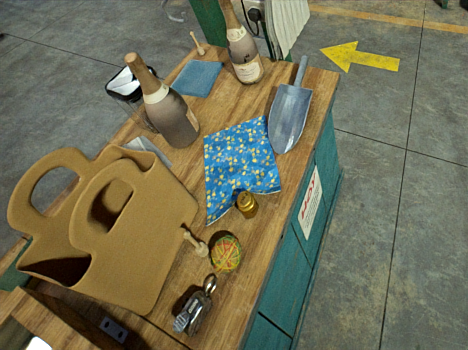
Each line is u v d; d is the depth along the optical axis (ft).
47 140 6.030
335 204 4.131
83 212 1.405
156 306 1.879
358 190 4.666
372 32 7.419
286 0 3.212
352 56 6.865
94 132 6.053
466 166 4.768
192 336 1.738
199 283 1.943
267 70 3.315
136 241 1.721
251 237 2.108
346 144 5.265
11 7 10.445
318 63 6.821
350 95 6.051
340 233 4.258
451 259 3.899
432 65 6.408
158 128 2.483
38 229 1.570
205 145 2.687
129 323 1.832
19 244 2.241
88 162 1.819
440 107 5.615
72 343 1.520
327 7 8.421
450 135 5.178
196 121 2.753
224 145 2.669
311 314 3.650
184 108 2.552
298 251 2.900
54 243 1.651
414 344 3.366
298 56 7.064
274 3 2.972
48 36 8.840
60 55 8.088
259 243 2.075
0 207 5.092
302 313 3.251
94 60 7.773
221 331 1.759
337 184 4.231
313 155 2.812
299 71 2.989
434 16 7.621
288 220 2.226
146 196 1.780
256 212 2.211
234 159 2.558
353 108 5.810
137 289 1.738
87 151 5.736
